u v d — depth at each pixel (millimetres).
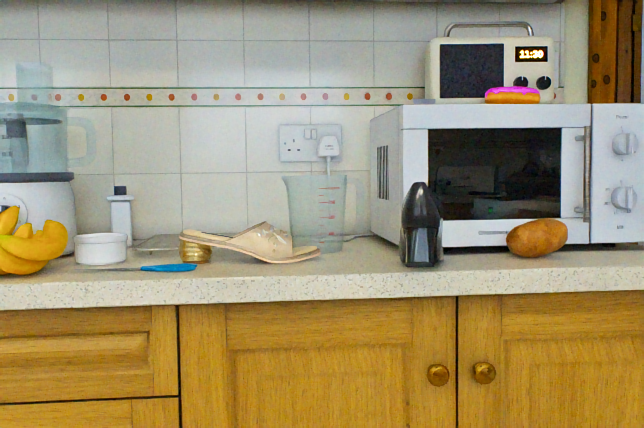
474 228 1206
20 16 1504
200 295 976
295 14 1562
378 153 1424
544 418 1078
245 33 1554
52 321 993
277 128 1575
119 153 1544
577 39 1638
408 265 955
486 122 1195
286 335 1028
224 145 1566
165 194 1561
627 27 3583
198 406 1022
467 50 1362
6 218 1096
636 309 1080
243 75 1559
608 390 1086
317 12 1566
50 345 999
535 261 1104
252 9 1551
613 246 1296
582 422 1085
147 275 1010
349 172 1599
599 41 1623
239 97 1562
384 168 1358
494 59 1364
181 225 1569
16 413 997
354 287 997
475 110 1191
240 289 981
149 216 1561
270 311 1023
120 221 1396
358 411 1048
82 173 1540
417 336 1048
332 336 1035
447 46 1360
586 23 1637
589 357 1081
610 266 1037
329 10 1568
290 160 1574
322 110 1583
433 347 1051
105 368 1011
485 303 1055
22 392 996
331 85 1581
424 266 951
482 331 1057
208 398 1023
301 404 1039
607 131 1217
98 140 1538
